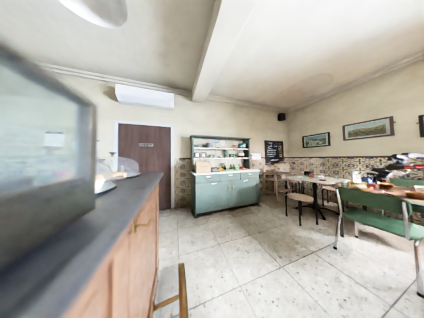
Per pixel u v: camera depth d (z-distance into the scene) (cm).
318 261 95.2
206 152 219.2
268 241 118.4
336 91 209.4
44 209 12.8
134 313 35.2
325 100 227.0
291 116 293.0
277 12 97.6
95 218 19.4
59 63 147.2
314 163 245.4
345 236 124.6
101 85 170.2
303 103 260.2
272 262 94.7
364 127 179.9
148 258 54.1
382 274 84.2
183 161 206.2
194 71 163.2
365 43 125.2
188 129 211.7
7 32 110.8
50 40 118.7
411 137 144.8
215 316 62.8
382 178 113.2
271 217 165.4
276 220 157.5
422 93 138.2
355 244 113.2
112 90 174.5
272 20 103.2
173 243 116.9
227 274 85.4
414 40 122.4
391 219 98.8
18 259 11.6
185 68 157.5
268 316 62.6
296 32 113.4
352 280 80.4
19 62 11.0
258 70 162.5
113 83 175.3
